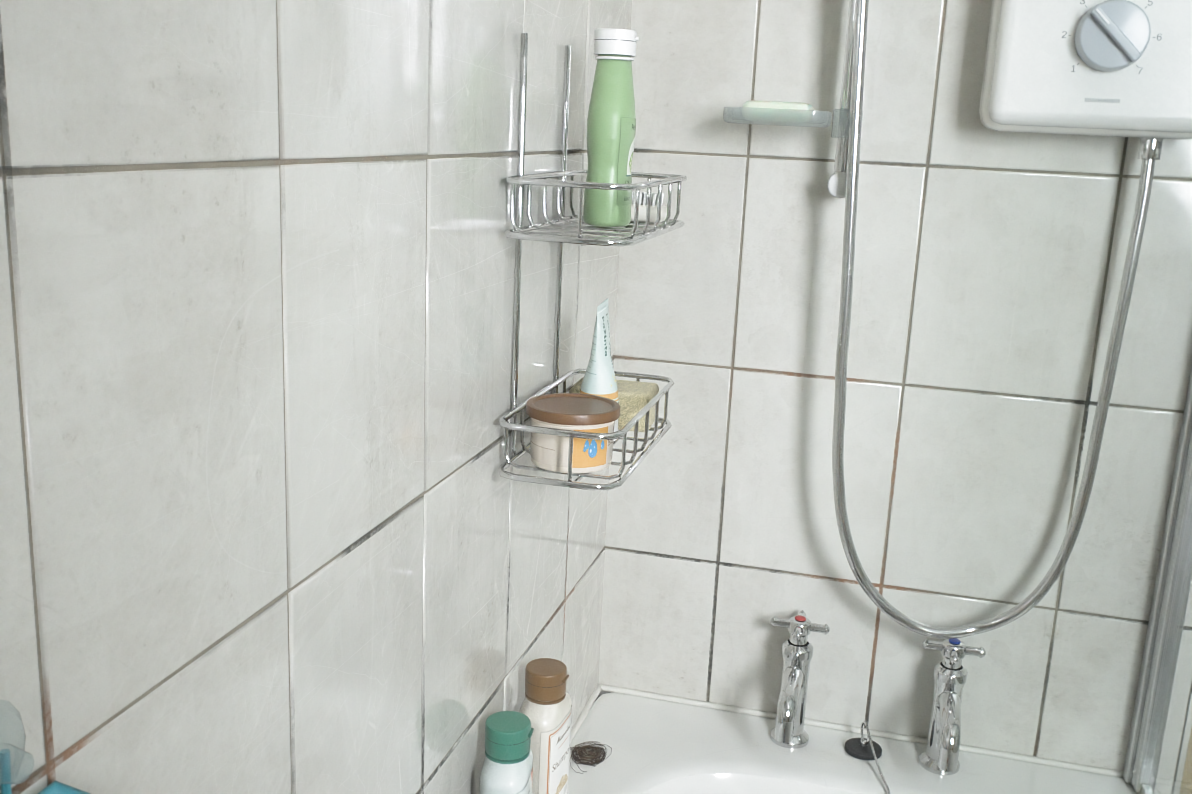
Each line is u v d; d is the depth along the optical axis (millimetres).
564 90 1110
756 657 1474
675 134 1358
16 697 475
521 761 1042
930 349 1336
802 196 1336
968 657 1403
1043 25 1148
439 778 978
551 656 1292
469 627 1012
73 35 467
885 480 1382
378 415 786
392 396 805
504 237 996
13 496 461
